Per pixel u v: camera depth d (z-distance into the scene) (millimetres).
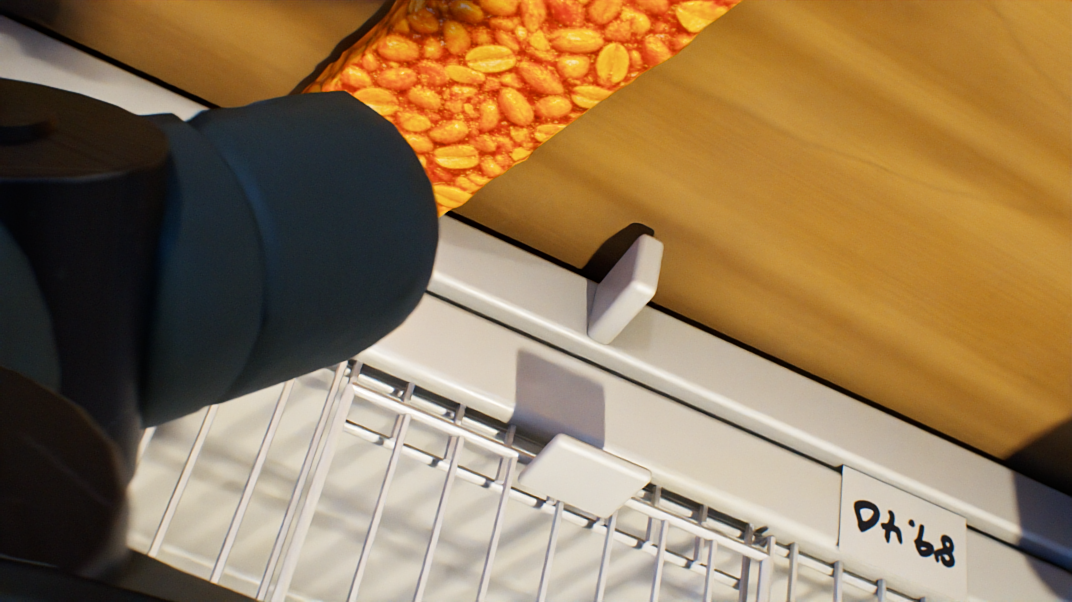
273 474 444
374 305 69
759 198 308
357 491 442
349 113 70
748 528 327
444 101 281
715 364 338
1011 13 256
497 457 408
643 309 338
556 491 295
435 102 282
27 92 58
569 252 336
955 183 293
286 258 62
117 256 52
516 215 329
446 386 306
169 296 56
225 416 420
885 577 336
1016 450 366
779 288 332
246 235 59
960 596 337
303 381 395
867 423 351
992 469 362
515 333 321
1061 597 353
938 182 294
